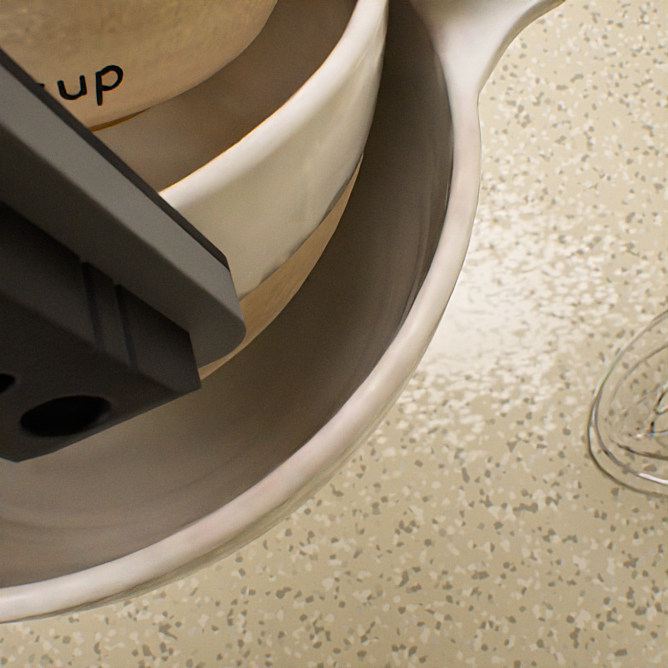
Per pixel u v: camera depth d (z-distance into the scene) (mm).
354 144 97
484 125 298
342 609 260
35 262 55
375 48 94
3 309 51
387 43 131
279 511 96
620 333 283
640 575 265
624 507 270
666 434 234
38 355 57
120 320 63
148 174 143
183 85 99
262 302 97
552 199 293
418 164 128
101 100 92
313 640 257
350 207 144
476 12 118
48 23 82
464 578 263
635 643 261
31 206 55
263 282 95
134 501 131
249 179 80
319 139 87
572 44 307
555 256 288
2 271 51
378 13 94
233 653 255
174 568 91
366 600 260
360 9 93
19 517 129
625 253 289
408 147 131
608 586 264
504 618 261
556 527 268
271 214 86
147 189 67
